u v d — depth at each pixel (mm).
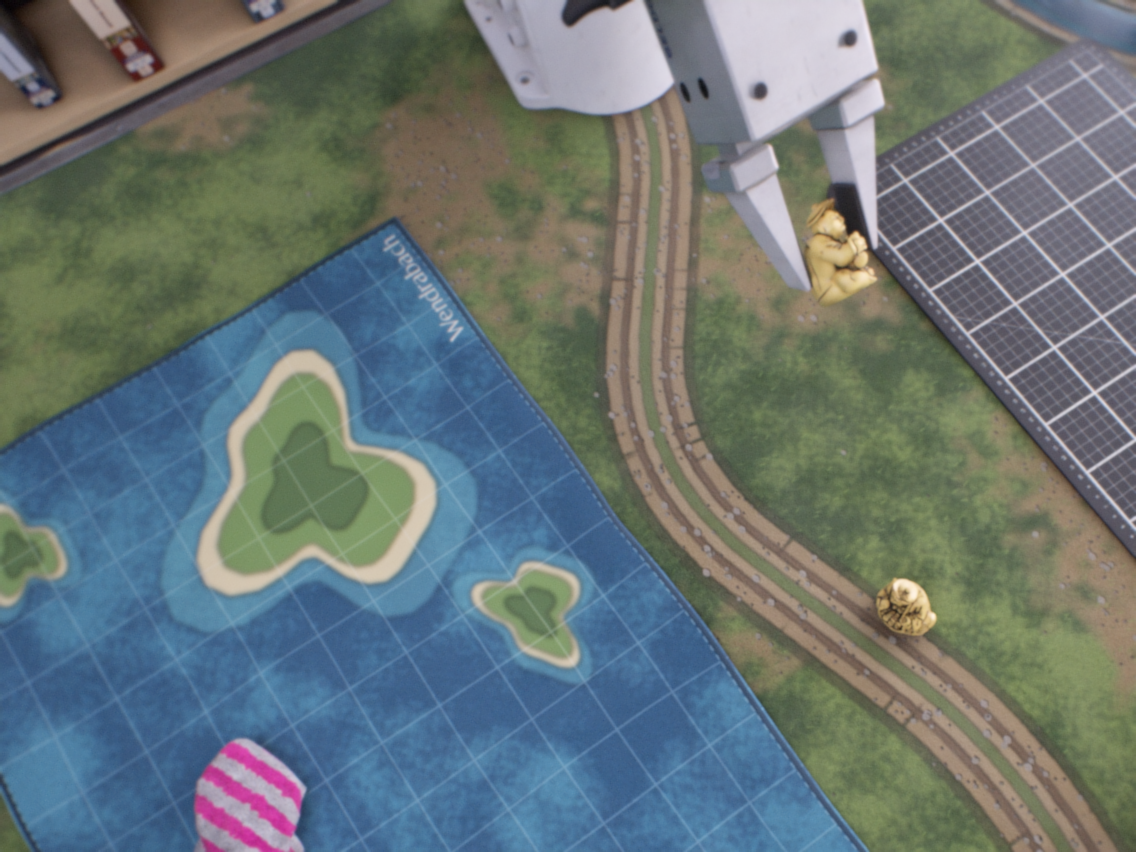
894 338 665
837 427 645
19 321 674
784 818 565
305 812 569
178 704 589
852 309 672
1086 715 586
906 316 670
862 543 620
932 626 603
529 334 668
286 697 590
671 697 588
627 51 685
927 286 674
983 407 648
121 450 641
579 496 627
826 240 401
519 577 612
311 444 641
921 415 647
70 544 621
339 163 712
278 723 585
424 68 738
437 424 645
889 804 571
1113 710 586
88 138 719
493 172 709
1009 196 696
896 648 599
